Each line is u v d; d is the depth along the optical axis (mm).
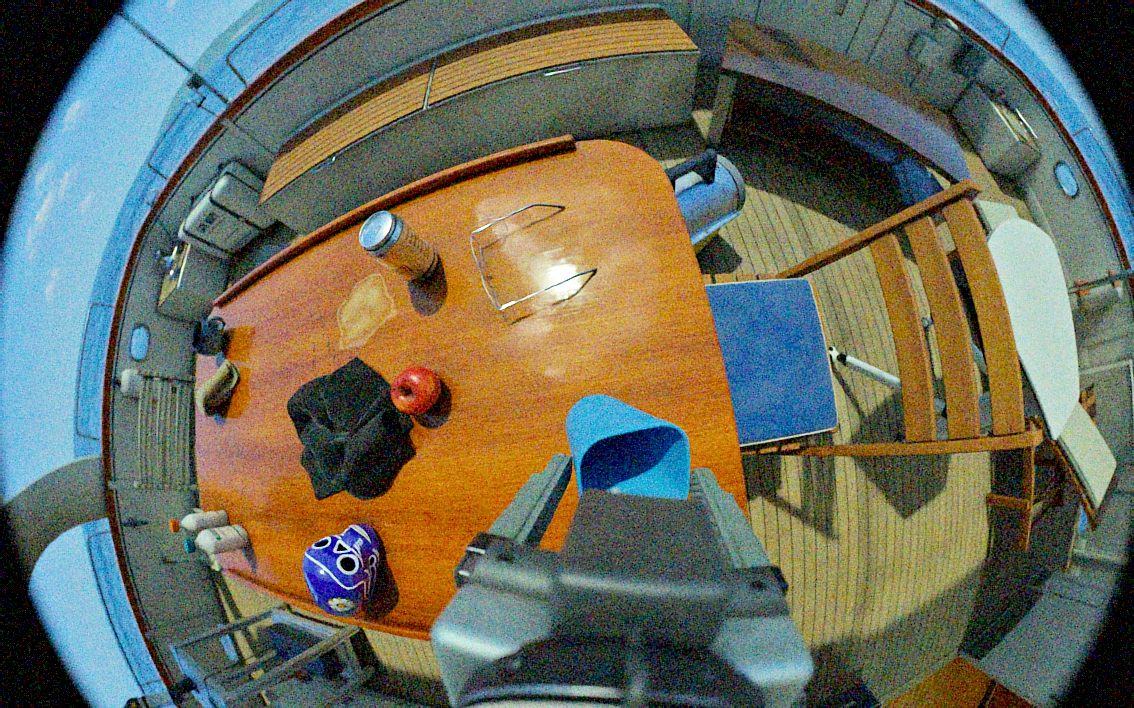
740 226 1154
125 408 981
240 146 1061
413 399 387
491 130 1184
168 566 1028
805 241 1105
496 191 475
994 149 749
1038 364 256
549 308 432
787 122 1021
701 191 851
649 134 1277
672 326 404
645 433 228
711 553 54
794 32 948
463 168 470
